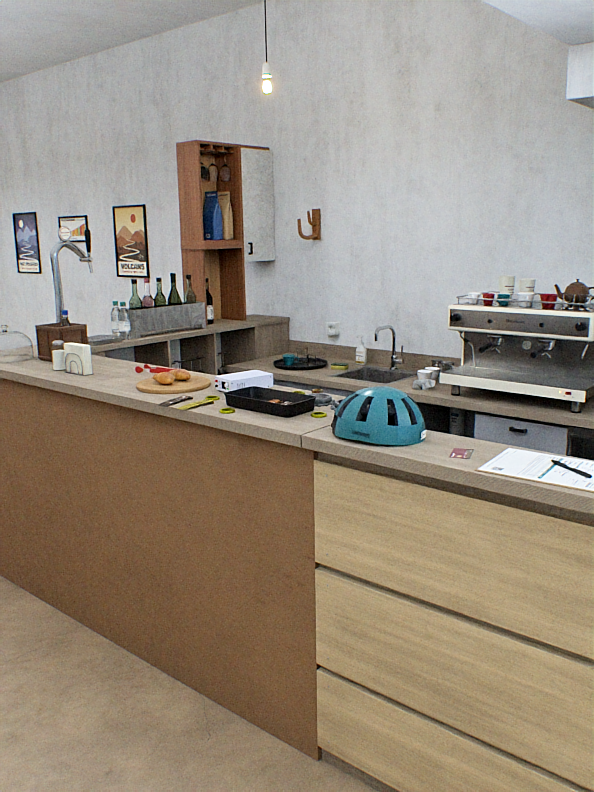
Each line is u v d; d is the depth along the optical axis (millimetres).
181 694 2790
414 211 4256
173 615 2813
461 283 4143
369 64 4272
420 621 2019
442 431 4296
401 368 4426
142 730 2586
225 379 2658
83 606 3268
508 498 1800
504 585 1824
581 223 3645
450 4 3879
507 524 1788
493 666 1888
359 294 4622
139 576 2920
